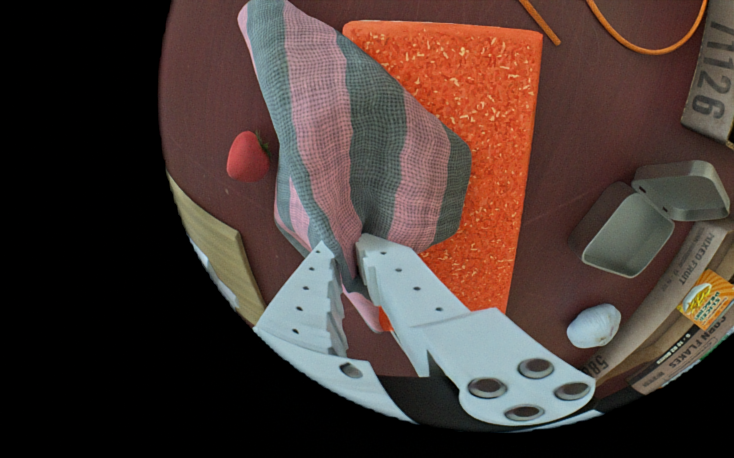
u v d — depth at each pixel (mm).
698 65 208
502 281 135
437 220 102
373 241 91
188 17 92
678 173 161
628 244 228
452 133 108
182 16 88
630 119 197
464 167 110
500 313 53
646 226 231
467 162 111
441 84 107
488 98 114
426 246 102
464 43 107
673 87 206
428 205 99
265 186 132
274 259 139
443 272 124
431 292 69
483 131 116
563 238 201
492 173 120
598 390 431
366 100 84
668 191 205
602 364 258
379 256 83
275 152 132
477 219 123
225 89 115
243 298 117
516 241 133
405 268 79
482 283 132
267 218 135
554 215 193
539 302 212
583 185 195
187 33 94
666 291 252
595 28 174
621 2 177
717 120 181
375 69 89
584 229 194
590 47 176
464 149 110
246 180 108
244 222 129
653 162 214
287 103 73
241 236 128
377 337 175
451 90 109
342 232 83
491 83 113
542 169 182
